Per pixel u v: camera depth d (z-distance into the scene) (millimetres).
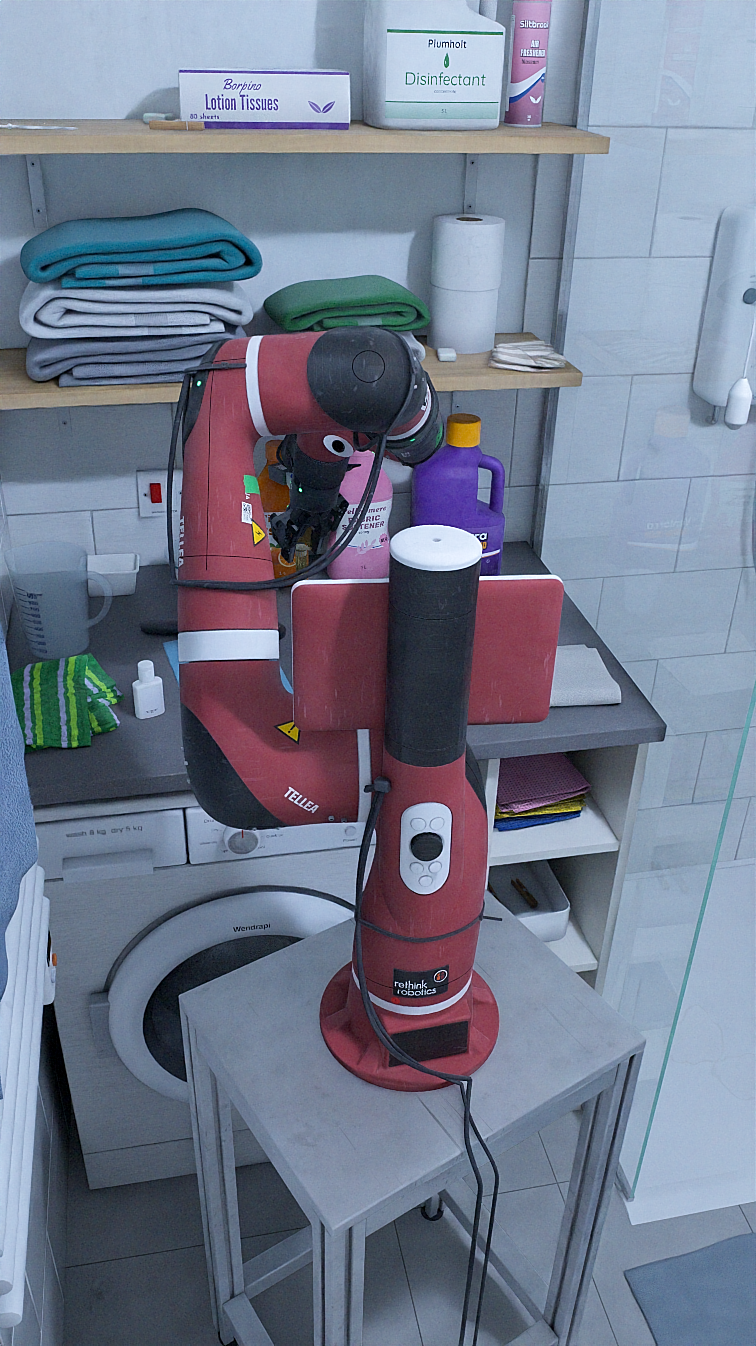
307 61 1610
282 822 1135
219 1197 1463
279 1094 1180
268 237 1727
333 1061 1219
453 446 1813
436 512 1843
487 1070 1213
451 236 1661
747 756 2493
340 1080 1198
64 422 1796
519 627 1033
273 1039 1244
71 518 1889
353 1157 1116
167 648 1700
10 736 884
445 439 1951
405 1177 1098
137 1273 1764
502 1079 1203
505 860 1688
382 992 1172
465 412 1932
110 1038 1647
